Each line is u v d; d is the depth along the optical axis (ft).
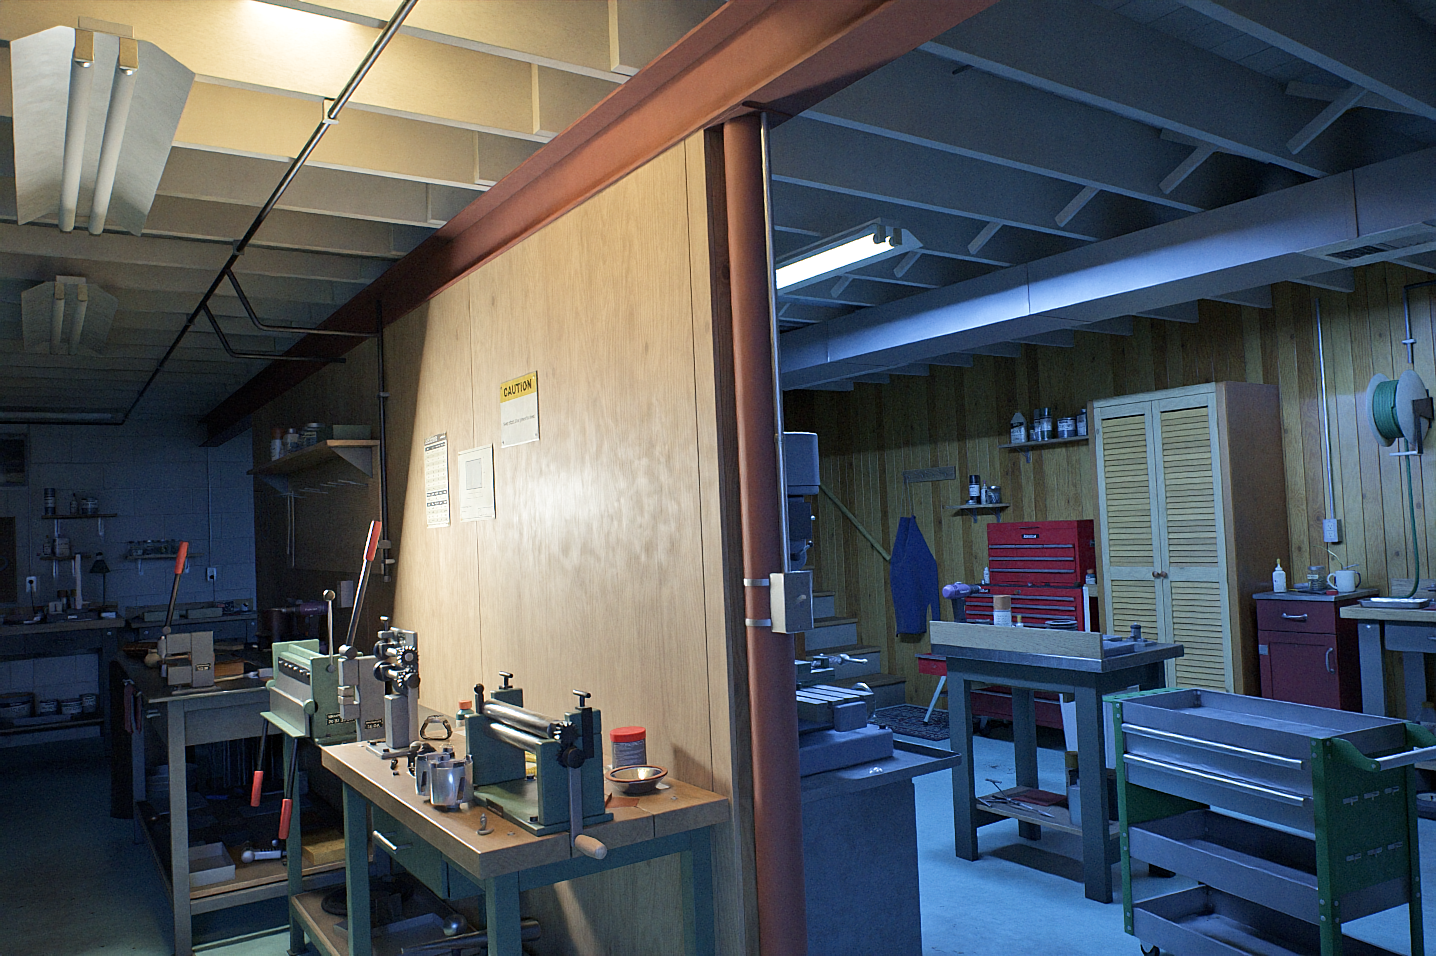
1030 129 9.575
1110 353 19.733
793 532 8.860
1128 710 10.043
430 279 11.572
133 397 21.684
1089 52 7.951
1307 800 8.240
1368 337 15.864
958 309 14.177
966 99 9.095
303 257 12.340
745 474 6.326
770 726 6.213
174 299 13.899
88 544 24.691
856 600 25.895
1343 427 16.197
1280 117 9.614
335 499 14.269
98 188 8.229
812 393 27.244
